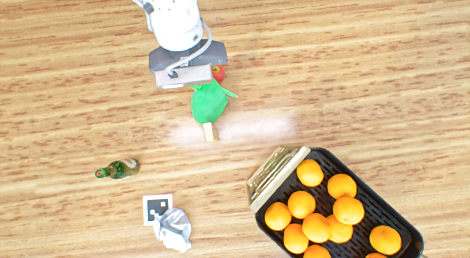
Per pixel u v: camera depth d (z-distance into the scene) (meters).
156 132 0.881
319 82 0.891
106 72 0.894
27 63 0.895
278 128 0.882
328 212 0.614
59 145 0.879
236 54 0.897
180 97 0.888
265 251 0.858
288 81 0.892
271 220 0.560
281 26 0.903
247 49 0.898
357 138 0.880
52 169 0.874
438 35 0.901
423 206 0.867
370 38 0.901
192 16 0.391
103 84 0.891
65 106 0.887
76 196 0.869
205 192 0.870
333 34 0.901
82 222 0.864
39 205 0.867
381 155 0.877
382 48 0.898
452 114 0.885
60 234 0.862
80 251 0.858
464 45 0.899
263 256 0.857
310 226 0.541
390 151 0.878
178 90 0.890
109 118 0.884
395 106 0.887
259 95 0.889
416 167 0.875
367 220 0.613
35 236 0.861
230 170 0.874
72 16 0.905
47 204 0.867
